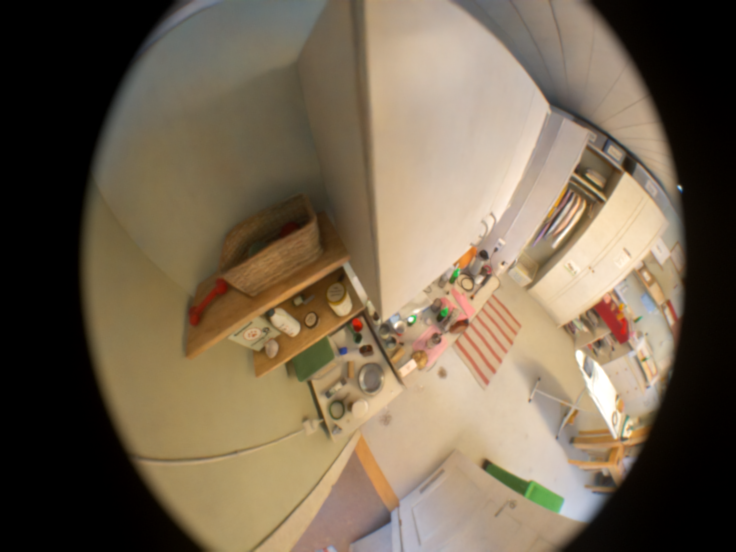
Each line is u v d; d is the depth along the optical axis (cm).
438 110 15.2
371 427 127.6
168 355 17.3
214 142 20.9
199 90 12.8
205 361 29.0
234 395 33.8
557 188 62.1
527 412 112.5
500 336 171.1
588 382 56.7
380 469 103.1
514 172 49.9
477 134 22.0
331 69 12.9
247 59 15.7
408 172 18.8
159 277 20.8
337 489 89.7
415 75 11.2
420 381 152.5
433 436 118.7
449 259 57.3
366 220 23.9
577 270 120.5
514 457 88.3
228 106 19.0
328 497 83.8
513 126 27.8
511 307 193.3
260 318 43.9
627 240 54.5
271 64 19.3
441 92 13.7
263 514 14.3
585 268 109.8
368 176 17.4
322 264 35.8
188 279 30.0
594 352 109.8
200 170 21.5
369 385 87.0
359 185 20.5
